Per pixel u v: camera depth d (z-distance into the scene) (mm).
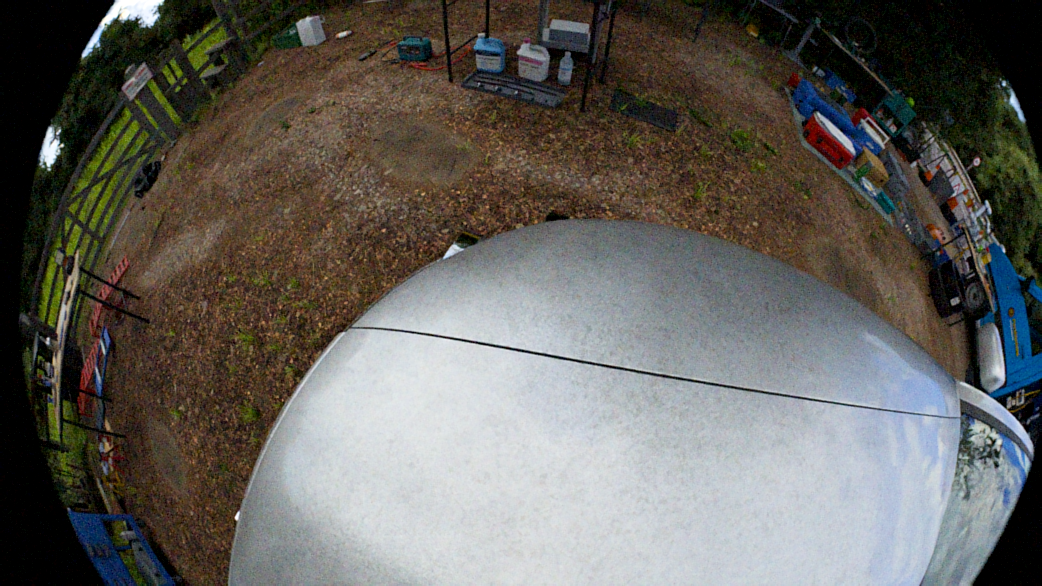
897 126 2487
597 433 280
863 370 284
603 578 212
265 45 2281
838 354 300
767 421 267
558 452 274
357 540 233
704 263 383
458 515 250
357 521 245
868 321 338
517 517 247
